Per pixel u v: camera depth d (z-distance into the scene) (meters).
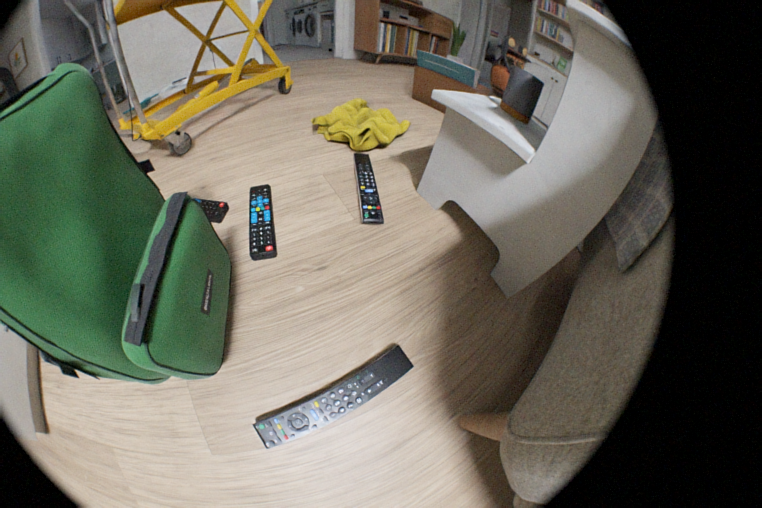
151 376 0.155
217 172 0.541
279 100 0.892
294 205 0.452
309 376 0.247
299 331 0.291
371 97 0.920
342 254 0.374
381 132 0.538
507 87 0.253
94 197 0.117
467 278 0.326
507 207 0.257
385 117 0.636
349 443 0.177
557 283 0.272
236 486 0.119
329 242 0.391
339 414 0.195
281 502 0.106
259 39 0.651
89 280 0.102
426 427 0.176
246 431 0.188
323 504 0.104
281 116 0.759
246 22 0.550
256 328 0.293
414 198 0.460
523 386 0.164
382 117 0.630
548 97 0.952
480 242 0.374
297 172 0.524
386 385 0.216
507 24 1.606
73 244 0.091
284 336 0.286
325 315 0.306
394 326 0.288
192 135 0.717
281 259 0.371
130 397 0.184
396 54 1.598
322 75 1.241
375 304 0.313
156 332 0.124
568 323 0.093
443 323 0.280
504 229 0.273
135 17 0.362
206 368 0.183
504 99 0.273
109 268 0.127
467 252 0.362
